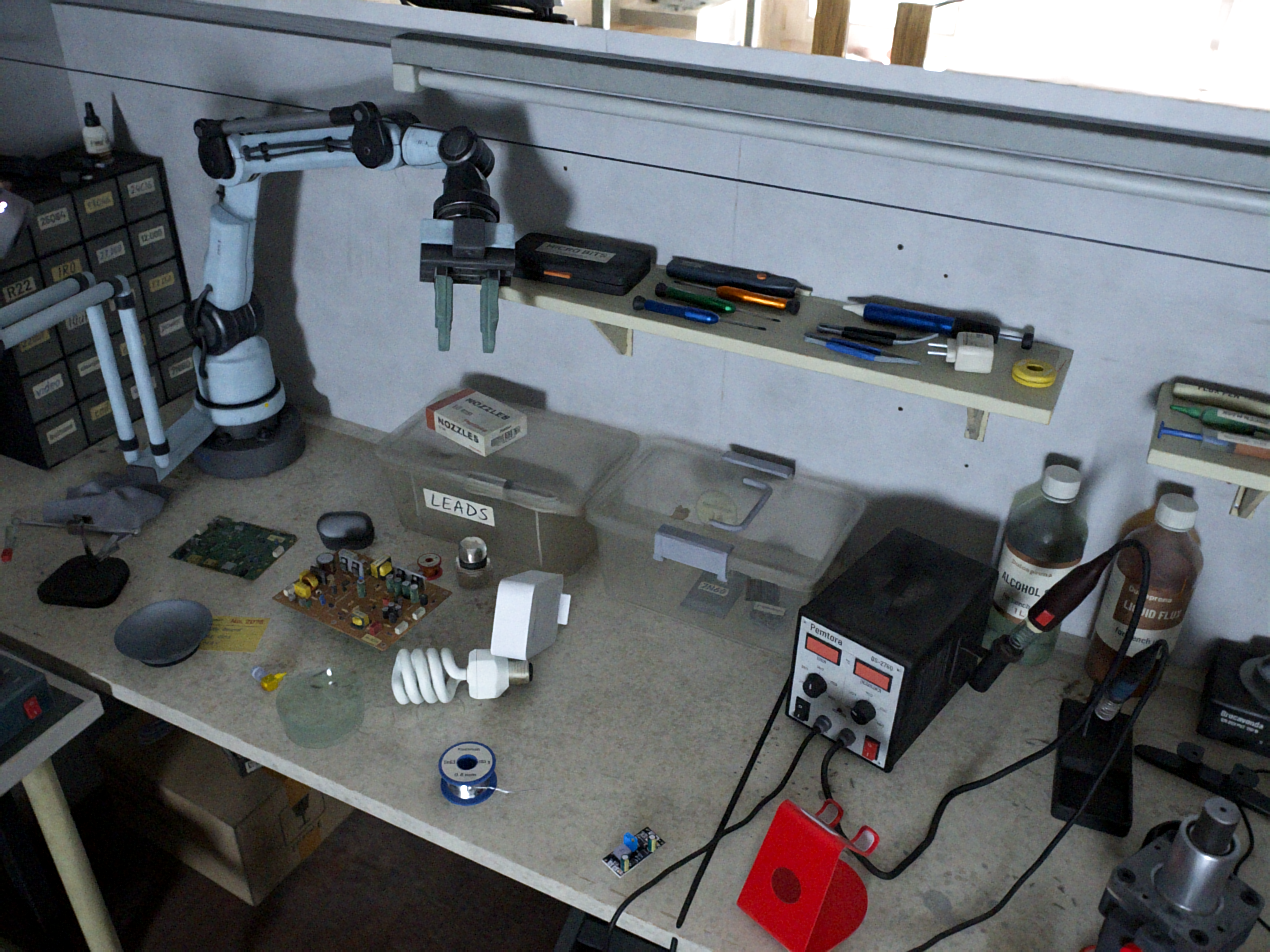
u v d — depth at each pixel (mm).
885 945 951
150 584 1348
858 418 1296
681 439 1427
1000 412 1052
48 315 1137
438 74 983
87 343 1571
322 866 1896
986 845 1042
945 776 1114
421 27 939
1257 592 1179
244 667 1227
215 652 1247
